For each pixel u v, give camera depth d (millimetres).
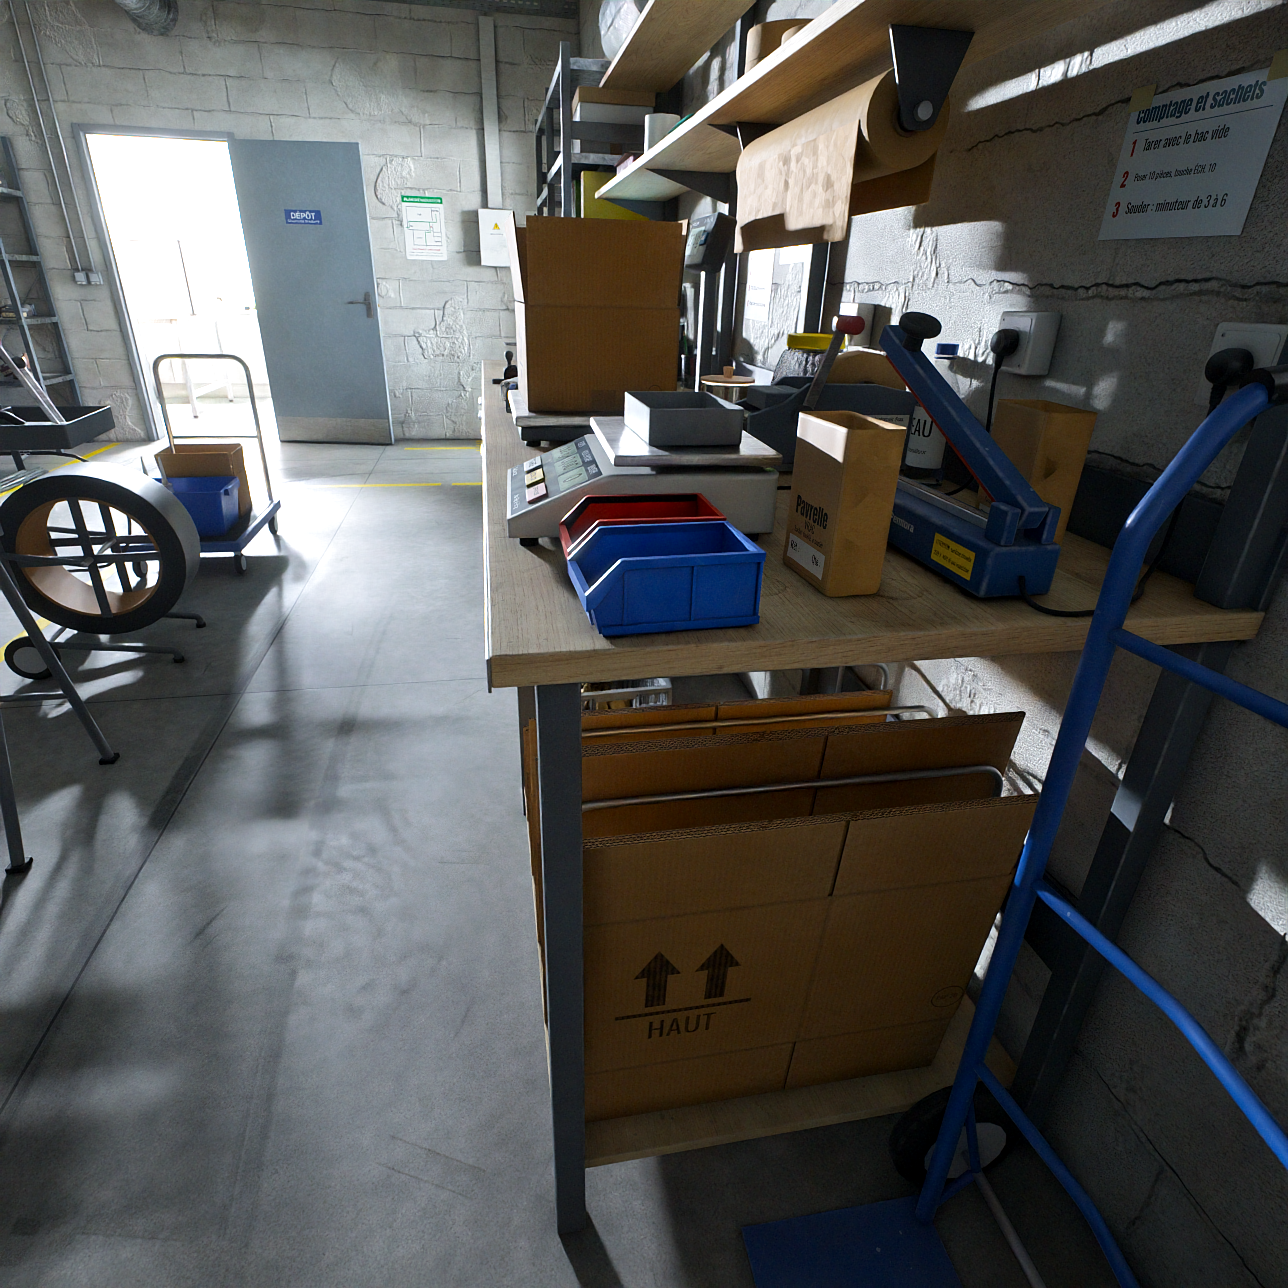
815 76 1215
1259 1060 830
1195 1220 922
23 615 1705
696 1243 1046
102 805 1872
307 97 5237
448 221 5704
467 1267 1013
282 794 1931
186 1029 1322
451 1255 1025
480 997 1397
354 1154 1140
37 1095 1209
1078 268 1017
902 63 990
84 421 2307
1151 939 962
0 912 1552
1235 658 831
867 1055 1147
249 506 3676
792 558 862
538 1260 1023
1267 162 767
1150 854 956
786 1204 1094
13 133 5033
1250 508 754
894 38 977
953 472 1290
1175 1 856
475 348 6111
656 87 2813
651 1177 1122
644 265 1409
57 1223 1048
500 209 5733
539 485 958
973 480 1238
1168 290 886
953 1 891
